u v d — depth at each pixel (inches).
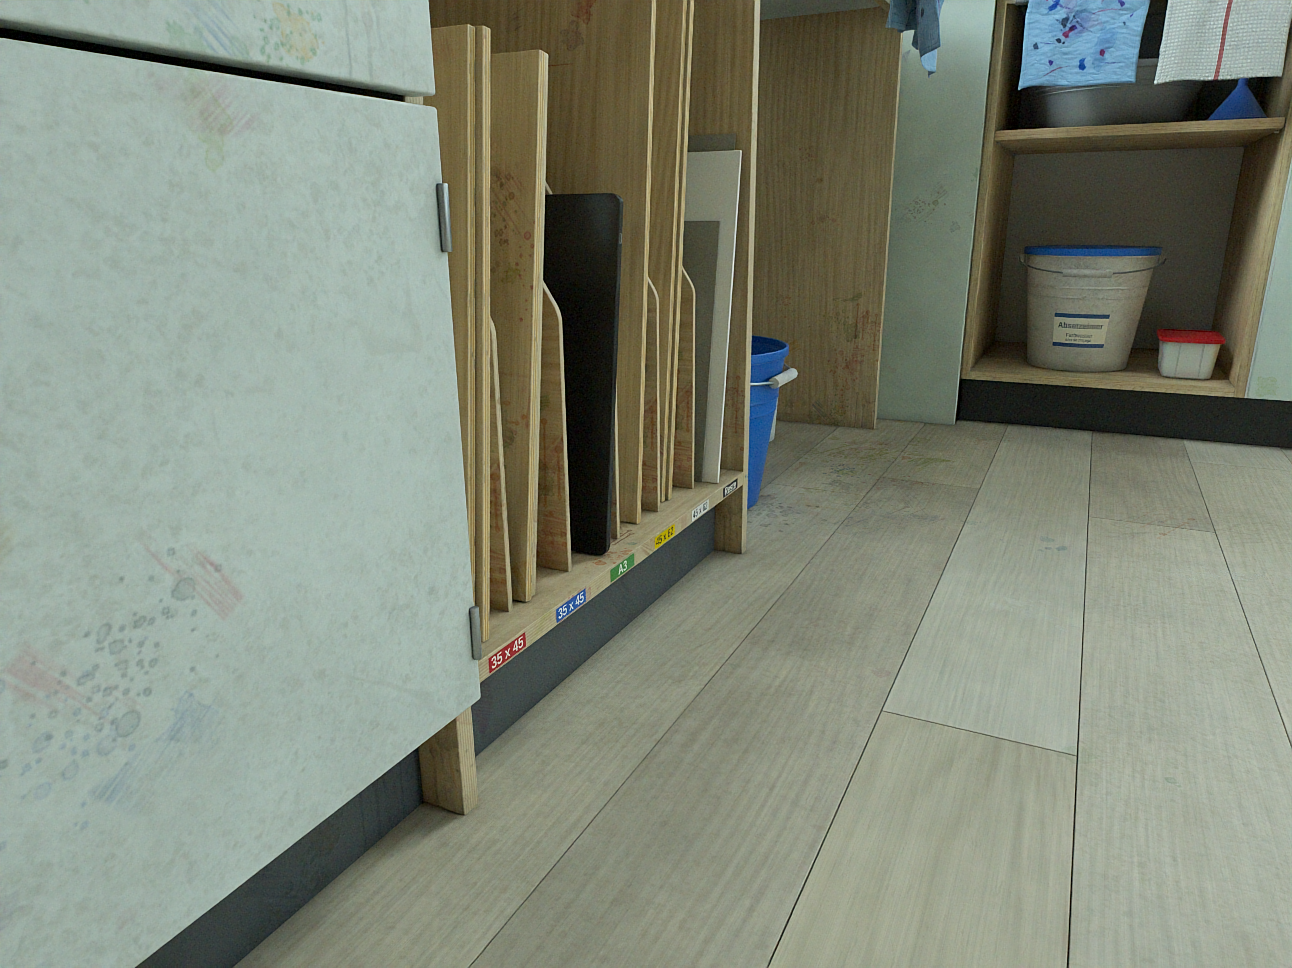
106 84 13.60
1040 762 28.67
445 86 23.85
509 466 29.32
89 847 14.90
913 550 46.88
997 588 42.02
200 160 15.16
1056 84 63.12
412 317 20.41
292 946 21.65
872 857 24.49
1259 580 42.71
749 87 39.77
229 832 17.52
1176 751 29.19
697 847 24.93
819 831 25.53
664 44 36.54
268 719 18.05
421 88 19.74
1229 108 63.48
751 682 33.73
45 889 14.31
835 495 56.24
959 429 73.24
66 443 13.73
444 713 23.43
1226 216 79.34
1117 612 39.40
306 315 17.63
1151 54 78.59
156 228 14.60
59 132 13.08
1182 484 57.89
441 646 22.95
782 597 41.24
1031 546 47.30
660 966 20.98
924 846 24.90
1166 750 29.25
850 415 73.97
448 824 25.97
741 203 41.37
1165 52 59.72
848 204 69.42
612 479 33.40
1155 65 63.99
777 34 68.35
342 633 19.65
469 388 25.22
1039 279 72.86
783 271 73.20
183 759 16.35
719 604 40.56
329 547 18.98
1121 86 65.28
